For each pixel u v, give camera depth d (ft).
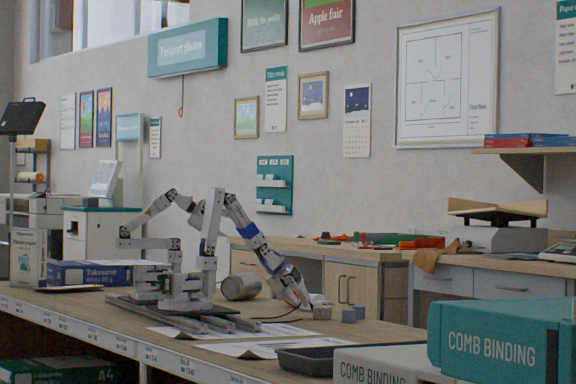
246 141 28.238
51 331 12.147
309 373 6.456
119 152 35.419
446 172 21.386
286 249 21.635
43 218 36.079
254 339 7.935
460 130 20.992
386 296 19.105
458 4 21.140
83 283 11.460
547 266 15.634
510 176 19.847
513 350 4.831
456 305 5.174
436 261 17.759
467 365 5.092
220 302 10.275
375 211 23.380
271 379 6.356
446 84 21.365
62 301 10.131
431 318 5.321
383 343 7.095
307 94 25.689
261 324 8.262
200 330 8.098
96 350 12.358
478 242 17.892
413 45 22.271
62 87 40.073
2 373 11.248
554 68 18.944
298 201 26.038
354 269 19.717
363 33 23.839
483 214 18.085
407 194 22.437
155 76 32.523
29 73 43.336
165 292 8.730
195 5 30.848
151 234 33.211
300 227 25.948
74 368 11.312
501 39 20.095
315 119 25.445
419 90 22.085
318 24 25.320
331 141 24.861
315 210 25.397
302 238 23.312
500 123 20.090
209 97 30.045
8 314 11.951
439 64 21.555
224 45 29.125
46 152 41.044
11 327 11.966
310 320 9.068
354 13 24.086
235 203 8.897
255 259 22.789
